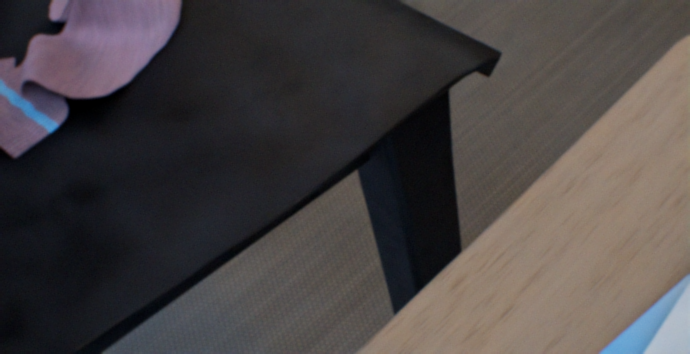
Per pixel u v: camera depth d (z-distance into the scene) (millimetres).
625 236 624
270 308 1151
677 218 630
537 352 578
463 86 1346
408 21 697
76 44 708
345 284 1165
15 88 685
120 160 638
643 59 1360
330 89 652
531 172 1250
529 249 622
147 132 652
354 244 1199
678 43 726
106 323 548
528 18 1420
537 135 1286
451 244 757
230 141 636
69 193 623
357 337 1121
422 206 714
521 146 1277
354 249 1194
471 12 1433
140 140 648
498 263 617
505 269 614
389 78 651
